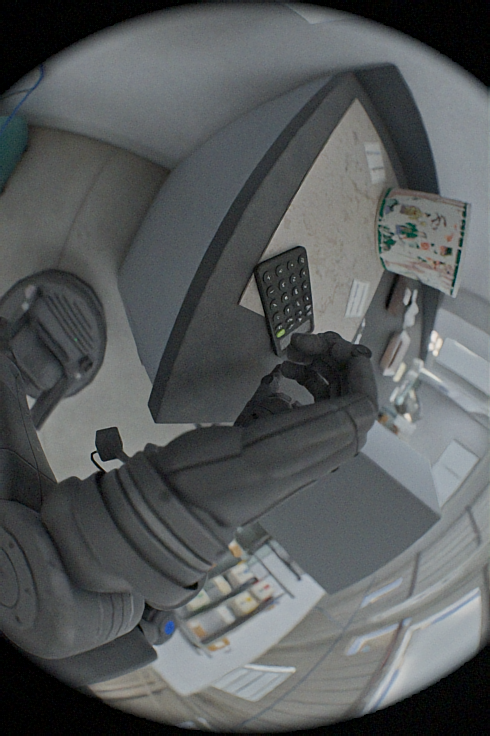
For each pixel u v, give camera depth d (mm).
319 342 122
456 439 2702
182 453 66
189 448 68
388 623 1012
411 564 2277
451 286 214
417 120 92
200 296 172
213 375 222
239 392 261
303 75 106
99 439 144
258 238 171
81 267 664
